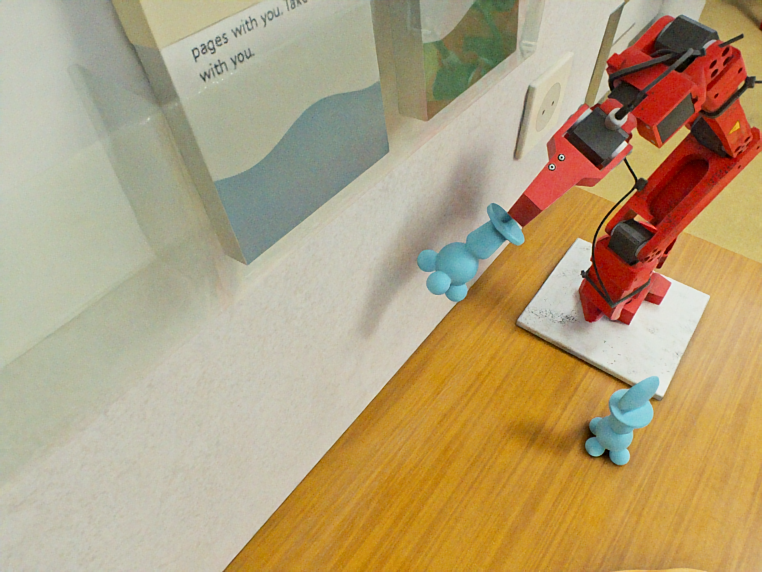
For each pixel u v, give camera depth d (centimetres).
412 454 54.4
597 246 56.4
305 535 49.6
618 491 52.0
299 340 40.0
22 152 17.8
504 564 48.0
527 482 52.6
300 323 38.9
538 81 52.9
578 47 59.3
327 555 48.5
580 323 63.3
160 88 18.6
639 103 37.1
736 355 61.6
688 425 56.2
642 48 38.2
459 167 48.7
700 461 53.8
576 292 66.3
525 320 63.7
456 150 46.5
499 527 50.0
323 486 52.5
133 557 35.6
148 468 32.5
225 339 32.7
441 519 50.4
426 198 46.1
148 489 33.5
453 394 58.7
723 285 68.1
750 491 51.9
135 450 30.8
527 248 72.4
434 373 60.3
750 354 61.7
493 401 58.1
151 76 18.4
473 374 60.2
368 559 48.3
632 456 54.2
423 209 46.7
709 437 55.4
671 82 36.0
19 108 17.2
